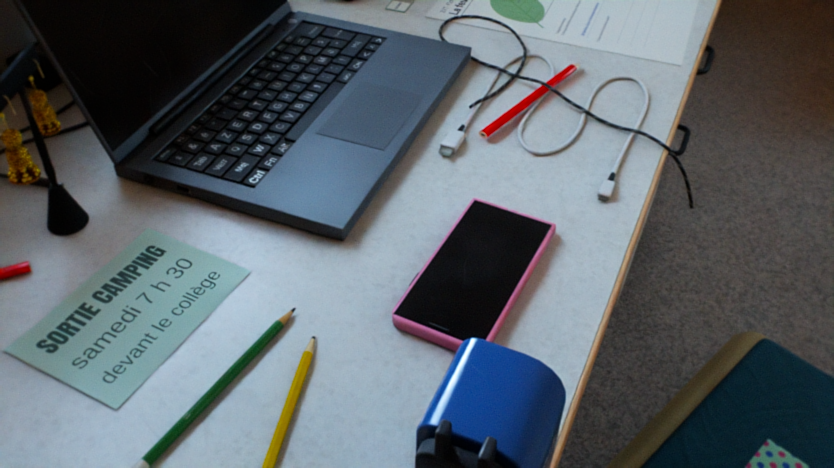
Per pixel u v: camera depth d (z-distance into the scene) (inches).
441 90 31.15
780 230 70.22
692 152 78.61
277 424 20.18
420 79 31.66
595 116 30.68
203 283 24.06
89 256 24.88
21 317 22.98
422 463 15.58
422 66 32.40
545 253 25.28
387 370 21.76
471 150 29.29
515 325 23.03
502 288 23.52
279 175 26.99
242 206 26.19
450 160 28.82
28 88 31.95
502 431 15.42
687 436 34.42
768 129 81.75
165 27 29.25
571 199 27.28
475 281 23.72
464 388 16.13
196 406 20.48
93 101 26.46
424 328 22.35
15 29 32.96
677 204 72.66
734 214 71.73
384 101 30.42
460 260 24.37
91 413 20.59
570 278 24.47
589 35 35.69
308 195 26.23
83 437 20.06
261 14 34.02
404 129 29.09
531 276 24.51
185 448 19.87
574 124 30.63
